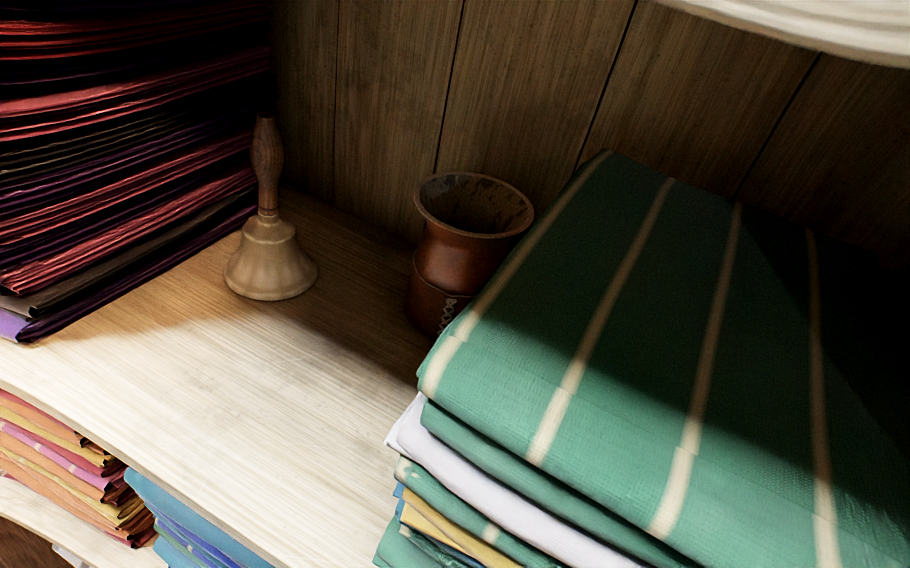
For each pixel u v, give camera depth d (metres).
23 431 0.547
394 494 0.283
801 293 0.294
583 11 0.393
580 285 0.265
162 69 0.400
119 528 0.595
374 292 0.517
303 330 0.465
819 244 0.343
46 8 0.321
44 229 0.373
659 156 0.422
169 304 0.458
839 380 0.245
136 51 0.380
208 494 0.345
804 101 0.360
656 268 0.287
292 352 0.444
